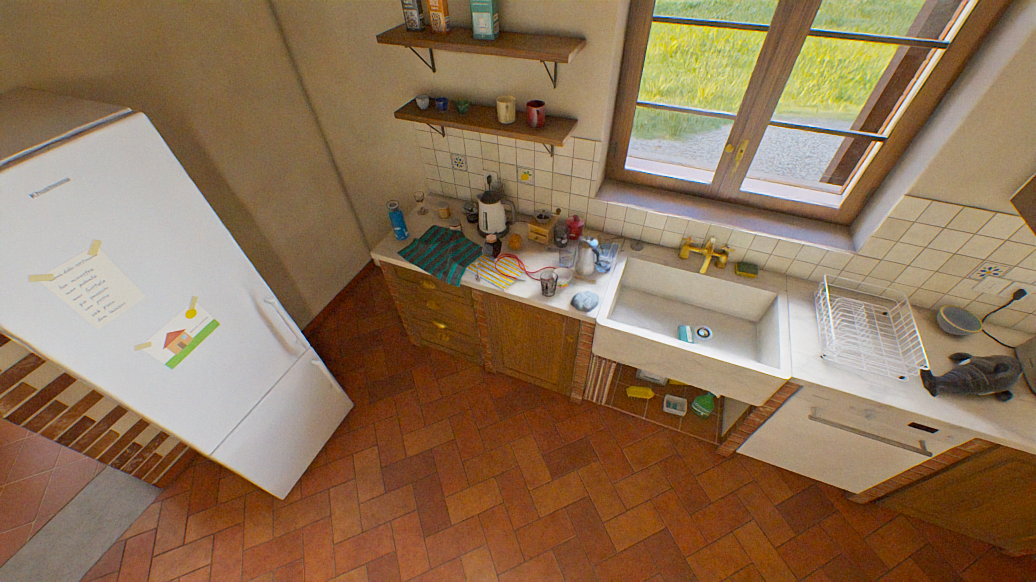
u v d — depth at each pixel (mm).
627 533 1959
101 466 2228
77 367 1105
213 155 1925
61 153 961
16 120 1071
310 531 1992
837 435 1708
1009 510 1602
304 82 2250
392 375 2611
